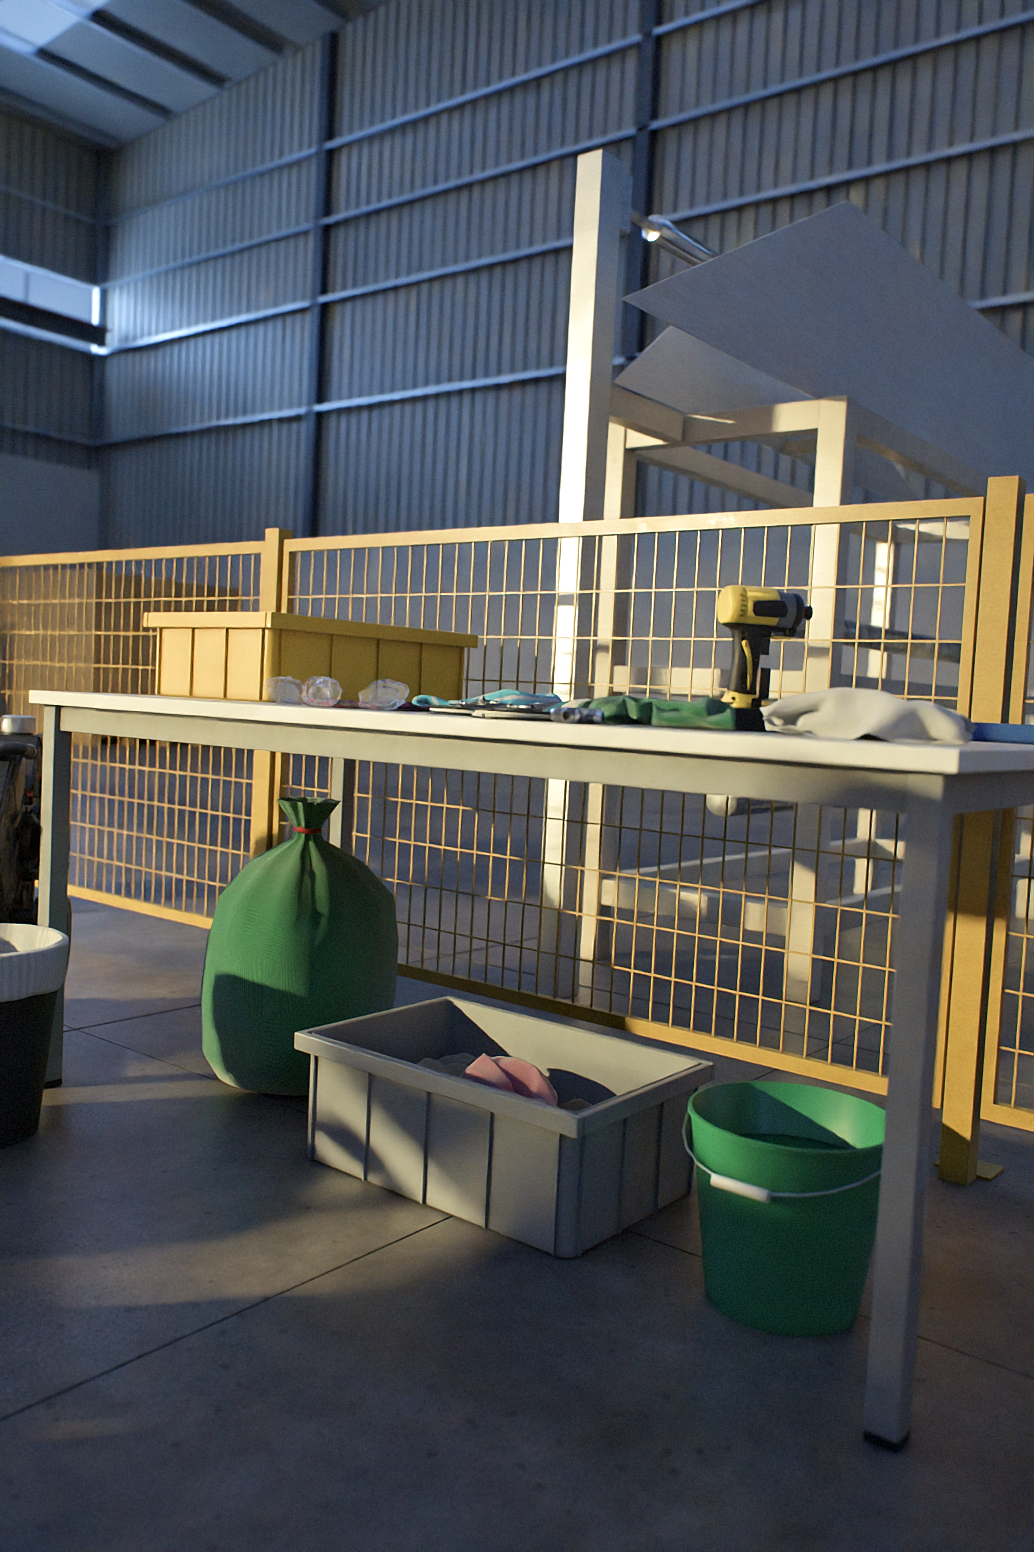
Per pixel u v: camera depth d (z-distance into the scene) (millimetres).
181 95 20964
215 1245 1776
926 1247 1890
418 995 3316
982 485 4271
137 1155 2098
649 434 3581
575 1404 1419
